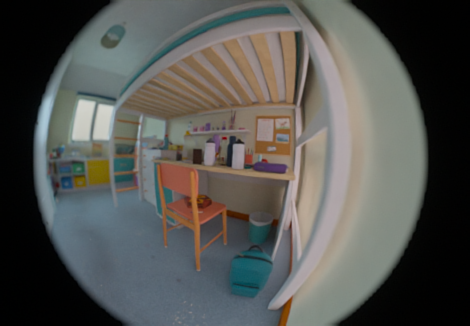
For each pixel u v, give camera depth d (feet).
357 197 0.601
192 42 1.386
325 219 0.715
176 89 3.051
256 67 2.057
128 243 1.967
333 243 0.749
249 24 0.963
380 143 0.355
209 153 2.753
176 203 2.690
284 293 0.771
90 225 1.636
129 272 1.095
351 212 0.635
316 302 0.322
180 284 1.343
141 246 2.086
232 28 1.071
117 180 5.852
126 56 3.256
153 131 6.999
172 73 2.216
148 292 0.843
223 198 4.829
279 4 0.709
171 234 3.020
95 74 2.865
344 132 0.655
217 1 1.520
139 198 5.051
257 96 3.371
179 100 3.777
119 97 3.313
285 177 1.940
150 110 4.487
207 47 1.393
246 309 0.877
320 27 0.593
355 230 0.483
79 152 3.422
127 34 1.825
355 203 0.610
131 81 2.599
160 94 3.134
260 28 0.910
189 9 1.752
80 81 2.052
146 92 2.912
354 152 0.735
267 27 0.871
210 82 2.700
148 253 1.944
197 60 1.856
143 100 3.351
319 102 1.743
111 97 5.311
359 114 0.591
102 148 5.408
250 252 1.644
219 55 1.744
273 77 2.259
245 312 0.806
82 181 3.311
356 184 0.655
